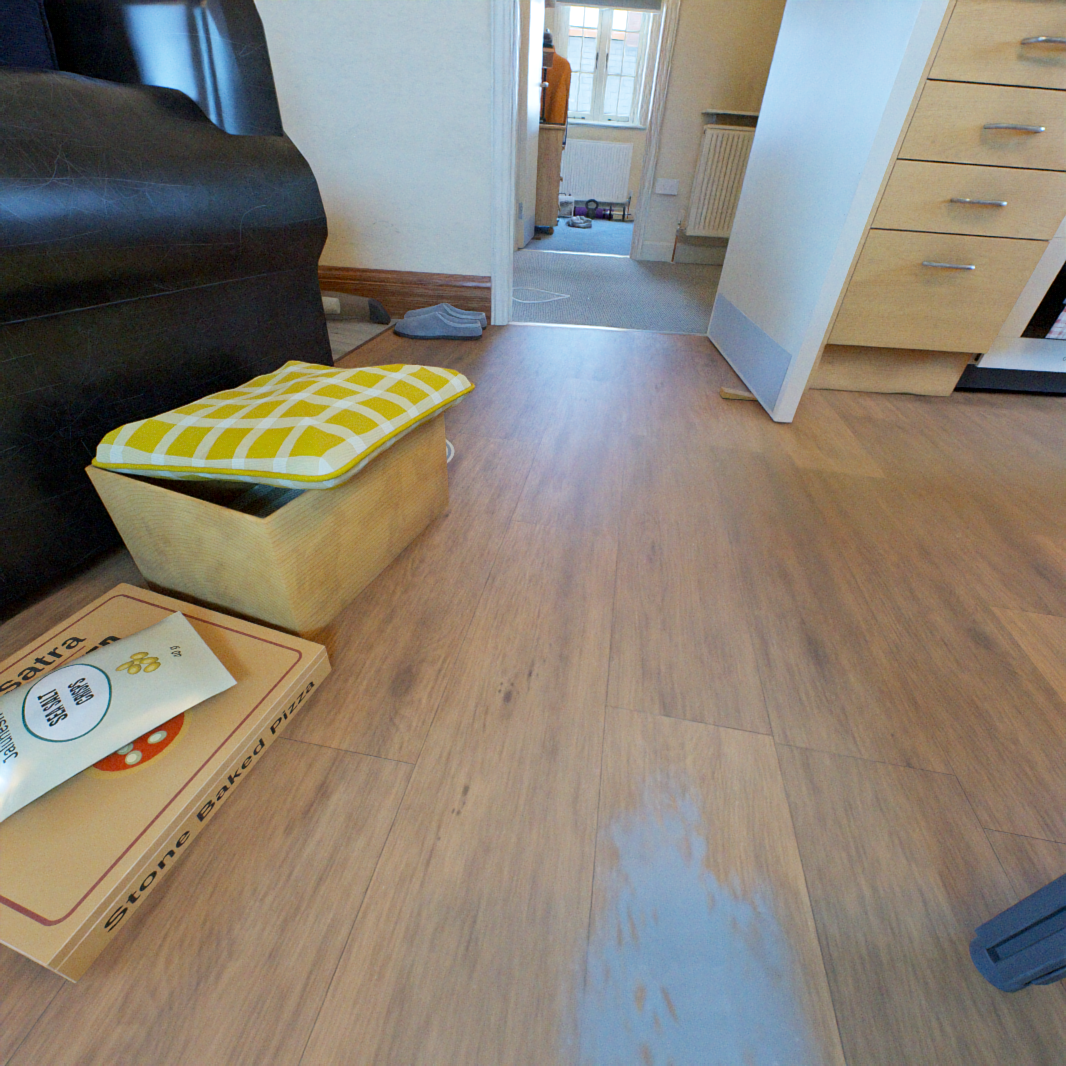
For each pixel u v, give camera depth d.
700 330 2.095
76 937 0.373
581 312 2.230
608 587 0.777
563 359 1.676
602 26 5.546
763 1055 0.371
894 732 0.599
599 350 1.782
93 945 0.388
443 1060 0.360
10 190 0.502
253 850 0.460
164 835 0.431
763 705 0.619
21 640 0.633
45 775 0.429
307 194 0.828
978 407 1.534
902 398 1.560
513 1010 0.384
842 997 0.401
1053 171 1.284
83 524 0.673
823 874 0.472
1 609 0.671
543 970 0.404
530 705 0.600
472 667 0.640
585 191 6.272
